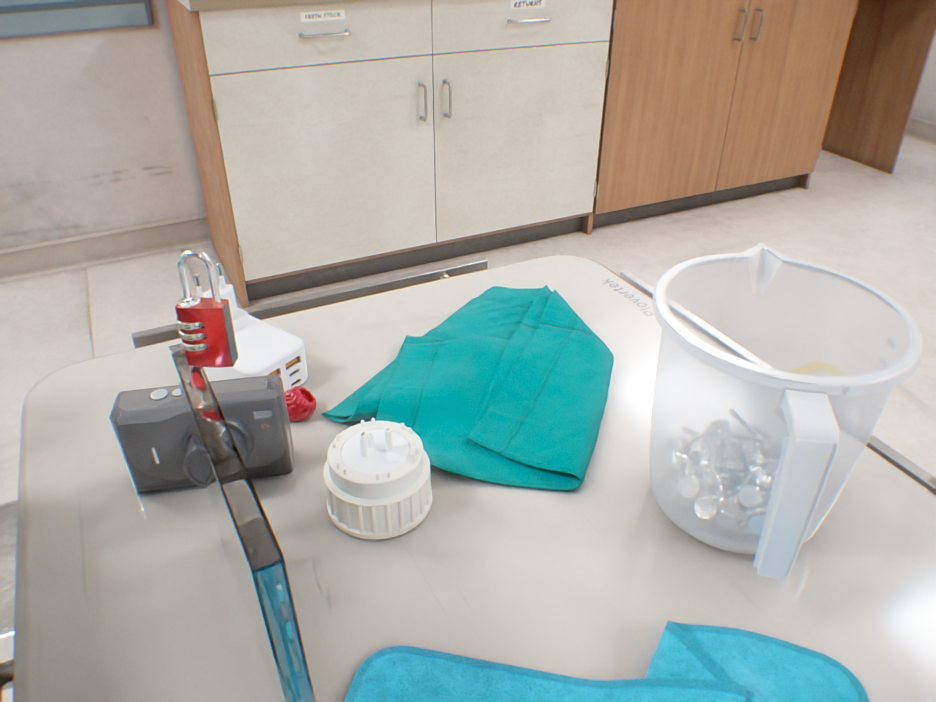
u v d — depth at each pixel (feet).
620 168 8.486
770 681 1.023
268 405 1.298
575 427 1.475
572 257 2.240
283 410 1.325
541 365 1.641
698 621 1.121
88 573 1.180
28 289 7.501
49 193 7.469
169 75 7.460
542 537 1.268
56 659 1.042
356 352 1.767
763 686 1.012
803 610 1.138
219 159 6.300
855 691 1.008
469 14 6.701
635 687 0.988
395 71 6.648
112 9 6.858
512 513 1.316
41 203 7.479
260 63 6.061
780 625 1.114
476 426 1.498
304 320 1.894
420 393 1.561
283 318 1.902
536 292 1.986
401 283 2.256
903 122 10.688
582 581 1.187
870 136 11.242
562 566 1.213
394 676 1.026
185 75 6.932
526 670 1.039
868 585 1.179
